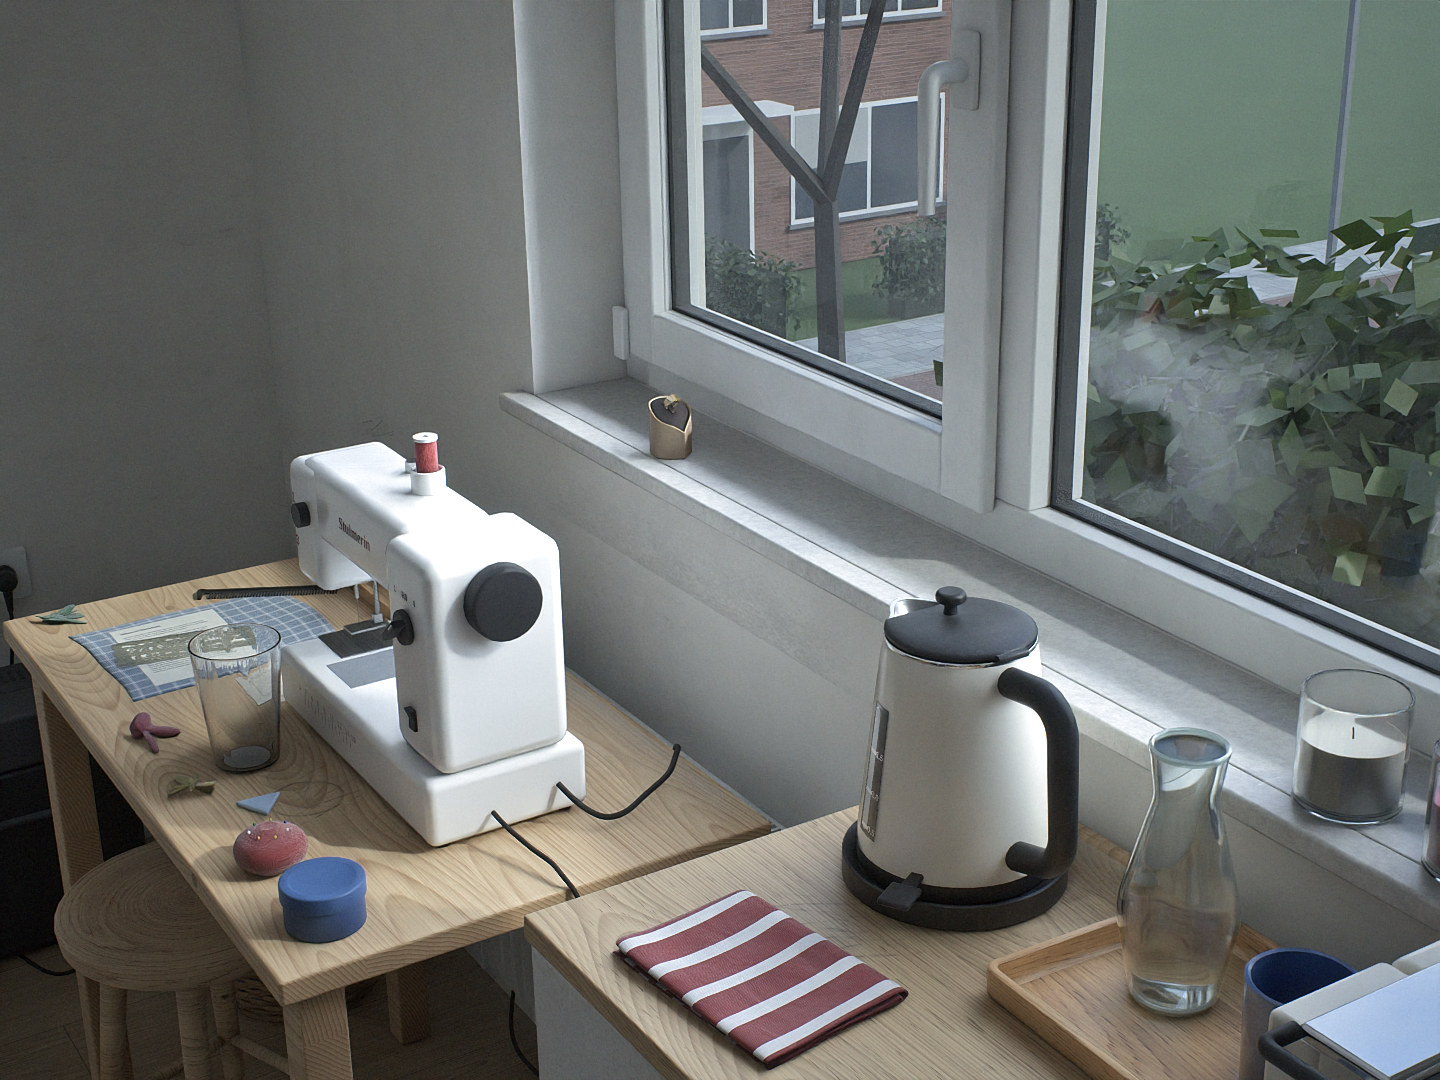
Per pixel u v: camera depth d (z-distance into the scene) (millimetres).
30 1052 2909
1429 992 1074
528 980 2663
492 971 3054
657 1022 1467
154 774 2095
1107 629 1823
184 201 3183
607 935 1575
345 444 3128
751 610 2170
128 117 3099
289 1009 1800
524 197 2431
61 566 3253
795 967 1516
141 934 2354
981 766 1543
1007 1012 1471
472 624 1859
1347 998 1090
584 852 1932
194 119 3153
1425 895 1399
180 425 3288
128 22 3058
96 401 3203
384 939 1797
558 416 2431
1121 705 1681
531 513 2598
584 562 2495
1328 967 1371
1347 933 1515
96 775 3097
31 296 3102
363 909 1815
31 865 3085
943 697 1531
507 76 2400
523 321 2501
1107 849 1684
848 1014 1454
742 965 1521
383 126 2746
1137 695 1697
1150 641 1797
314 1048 1799
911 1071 1408
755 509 2124
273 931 1813
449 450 2784
